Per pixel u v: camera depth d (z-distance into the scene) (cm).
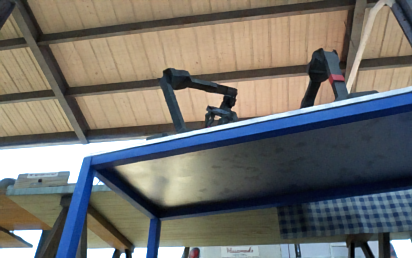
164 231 174.8
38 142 711.5
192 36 553.4
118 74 611.5
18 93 649.4
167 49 571.9
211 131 88.9
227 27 539.8
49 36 556.8
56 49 581.7
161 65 594.5
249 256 283.3
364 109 76.6
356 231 110.7
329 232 112.3
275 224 163.6
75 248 85.8
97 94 621.4
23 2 524.9
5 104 673.3
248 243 188.4
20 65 610.4
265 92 622.9
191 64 589.6
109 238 173.8
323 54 121.1
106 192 137.8
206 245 192.8
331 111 79.5
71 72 615.8
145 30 529.9
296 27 534.0
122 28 537.5
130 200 117.8
